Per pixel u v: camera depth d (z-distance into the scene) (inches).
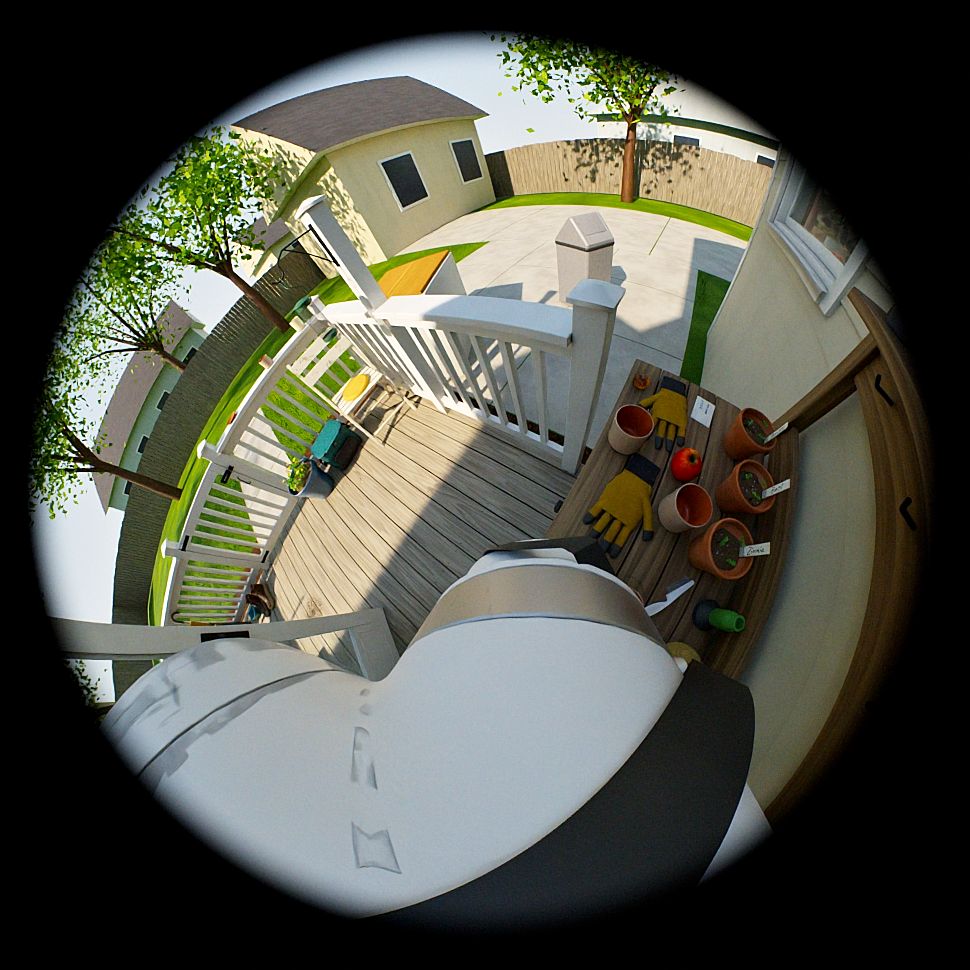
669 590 13.43
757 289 20.20
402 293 45.76
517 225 124.50
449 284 54.78
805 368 10.22
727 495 12.47
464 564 51.37
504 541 50.80
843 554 4.54
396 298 33.72
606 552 15.83
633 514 15.56
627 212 106.37
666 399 17.52
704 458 15.64
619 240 86.63
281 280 20.12
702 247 71.44
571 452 42.74
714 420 16.14
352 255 24.99
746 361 24.25
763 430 11.84
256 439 107.95
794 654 5.14
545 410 38.57
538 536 49.21
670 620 12.72
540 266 88.20
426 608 50.47
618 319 64.08
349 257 24.88
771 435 10.78
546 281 81.55
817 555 6.51
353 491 67.68
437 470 61.54
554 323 20.89
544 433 45.18
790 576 8.19
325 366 50.96
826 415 7.65
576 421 33.14
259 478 56.03
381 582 55.09
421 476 62.30
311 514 70.32
